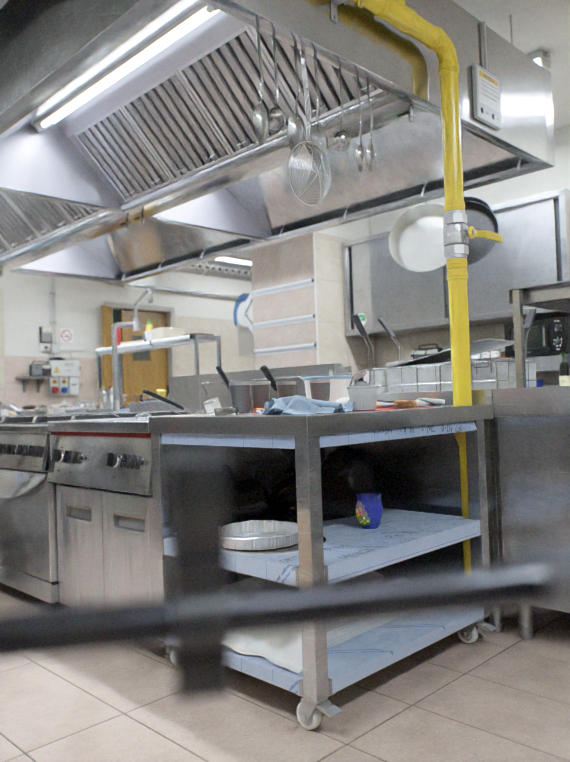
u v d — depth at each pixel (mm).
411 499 2881
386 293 5778
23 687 2288
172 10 2473
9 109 2642
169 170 3690
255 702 2113
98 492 2748
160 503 2387
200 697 347
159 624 337
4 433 3325
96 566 2762
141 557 2525
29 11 2492
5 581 3335
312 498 1881
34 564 3100
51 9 2366
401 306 5668
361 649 2119
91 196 4004
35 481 3046
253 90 3035
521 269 4939
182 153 3545
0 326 7583
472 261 4157
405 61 2600
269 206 4736
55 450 2910
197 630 336
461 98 2888
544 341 4772
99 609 337
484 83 2986
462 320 2622
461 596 370
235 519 2440
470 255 4172
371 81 2512
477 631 2534
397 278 5696
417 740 1847
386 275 5777
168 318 9268
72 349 8168
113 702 2148
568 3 3498
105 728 1977
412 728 1914
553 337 4766
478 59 3009
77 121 3764
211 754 1811
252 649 2123
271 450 2859
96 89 3298
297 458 1905
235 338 10047
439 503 2783
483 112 2965
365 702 2087
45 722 2028
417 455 2858
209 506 337
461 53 2905
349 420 2002
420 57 2676
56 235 4744
